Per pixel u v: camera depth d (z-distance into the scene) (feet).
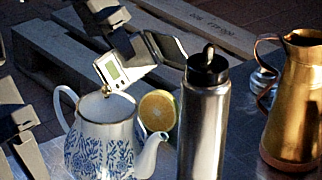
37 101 9.623
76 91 9.679
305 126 3.707
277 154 3.823
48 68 10.184
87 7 3.523
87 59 9.295
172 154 3.980
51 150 3.968
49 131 9.044
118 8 3.556
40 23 10.159
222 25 10.276
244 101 4.475
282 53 5.036
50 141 4.041
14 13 11.957
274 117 3.789
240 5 12.501
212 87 3.113
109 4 3.550
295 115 3.685
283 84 3.688
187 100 3.177
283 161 3.821
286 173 3.857
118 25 3.504
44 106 9.524
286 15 12.223
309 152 3.789
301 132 3.721
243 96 4.526
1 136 2.204
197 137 3.250
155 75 9.049
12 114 2.208
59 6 12.222
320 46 3.494
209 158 3.321
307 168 3.841
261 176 3.830
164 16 10.656
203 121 3.194
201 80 3.097
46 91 9.837
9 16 11.864
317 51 3.518
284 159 3.810
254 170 3.875
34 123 2.245
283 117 3.729
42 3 12.320
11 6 12.194
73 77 9.992
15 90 2.318
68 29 10.236
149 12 11.346
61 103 9.602
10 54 10.724
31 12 11.999
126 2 11.119
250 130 4.204
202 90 3.117
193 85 3.132
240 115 4.338
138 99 8.510
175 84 8.831
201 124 3.205
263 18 12.088
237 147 4.054
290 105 3.678
